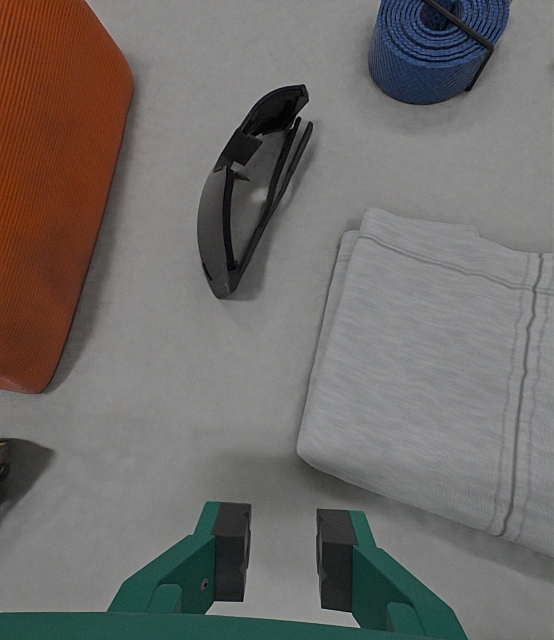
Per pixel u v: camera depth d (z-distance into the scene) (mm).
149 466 215
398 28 255
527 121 263
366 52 284
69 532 209
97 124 246
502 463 189
